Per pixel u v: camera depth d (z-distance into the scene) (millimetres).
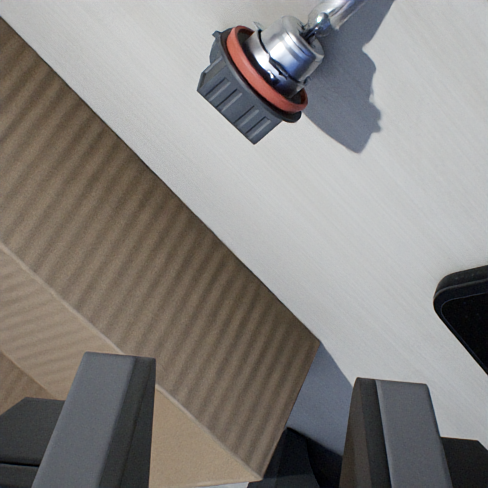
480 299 351
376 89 313
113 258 358
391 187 341
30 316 485
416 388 102
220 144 357
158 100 352
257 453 381
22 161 343
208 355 377
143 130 366
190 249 383
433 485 87
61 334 487
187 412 365
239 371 385
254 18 311
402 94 311
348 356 418
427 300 375
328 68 314
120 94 357
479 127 309
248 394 385
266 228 380
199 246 386
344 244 370
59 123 357
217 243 393
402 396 100
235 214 381
